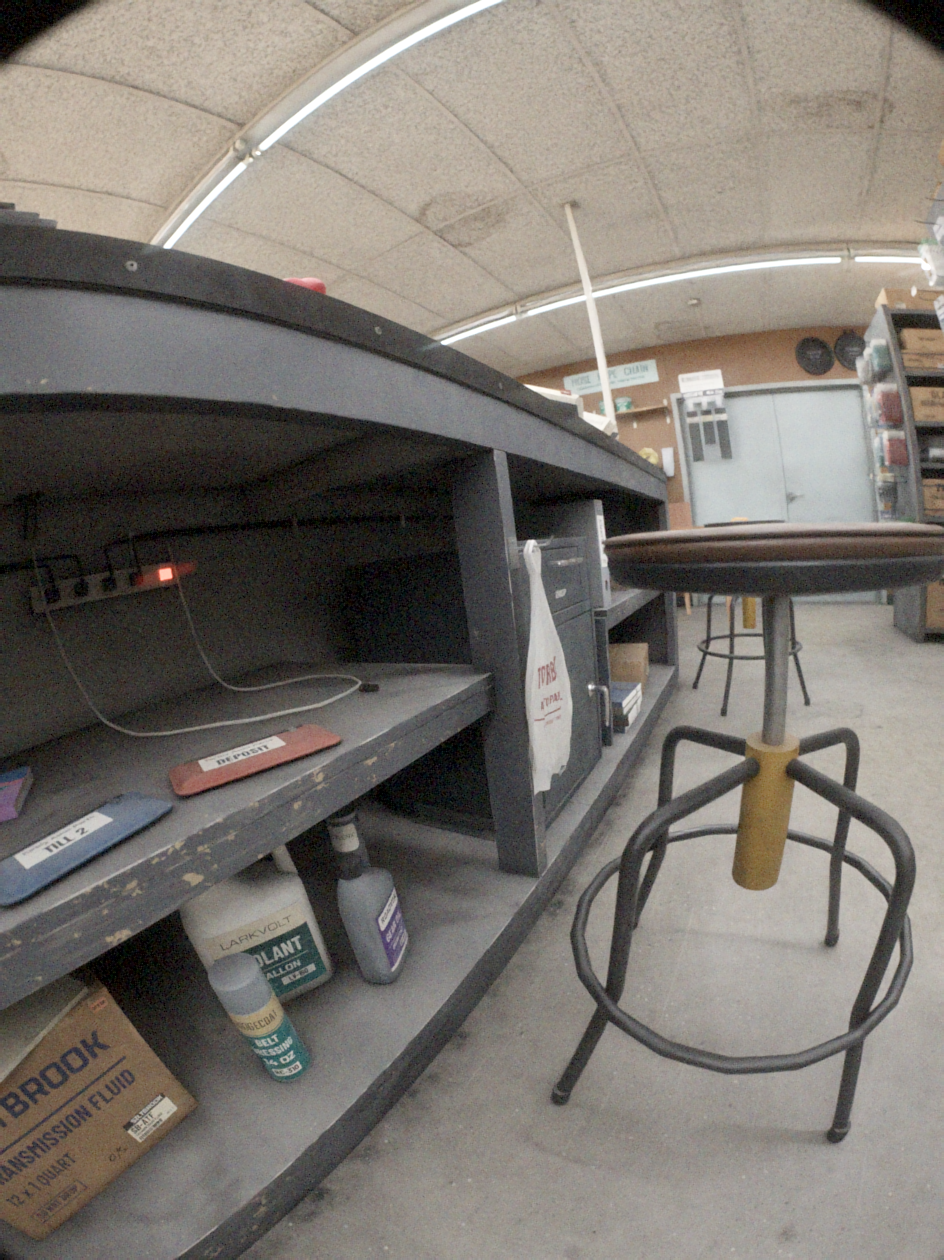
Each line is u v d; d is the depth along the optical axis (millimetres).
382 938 621
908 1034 385
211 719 714
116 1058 317
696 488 4251
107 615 788
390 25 613
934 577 258
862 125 767
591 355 4211
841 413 3304
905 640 2302
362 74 855
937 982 440
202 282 280
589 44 742
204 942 515
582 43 741
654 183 1605
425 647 1013
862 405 3140
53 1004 286
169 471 746
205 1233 210
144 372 263
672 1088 461
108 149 783
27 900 244
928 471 2103
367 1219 310
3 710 600
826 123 853
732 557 294
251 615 1096
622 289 2700
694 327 3450
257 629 1112
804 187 1360
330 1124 391
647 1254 233
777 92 778
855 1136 283
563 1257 250
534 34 710
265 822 430
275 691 855
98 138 701
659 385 4039
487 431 683
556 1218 304
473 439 650
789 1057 295
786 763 425
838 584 260
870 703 1562
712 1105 416
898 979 323
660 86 920
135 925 302
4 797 391
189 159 1046
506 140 1335
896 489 2349
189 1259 176
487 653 801
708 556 306
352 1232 289
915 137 669
